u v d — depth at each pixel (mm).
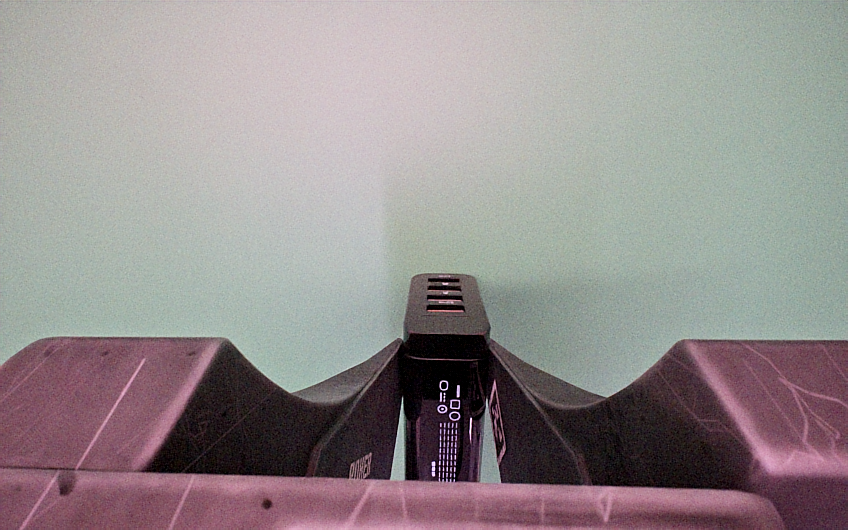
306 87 147
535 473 74
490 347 125
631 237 161
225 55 145
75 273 177
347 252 168
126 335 186
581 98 145
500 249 165
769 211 155
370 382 87
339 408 66
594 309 172
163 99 151
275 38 142
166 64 147
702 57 139
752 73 140
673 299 169
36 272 177
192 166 159
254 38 143
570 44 139
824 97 141
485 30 139
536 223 161
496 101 146
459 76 144
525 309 173
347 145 154
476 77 144
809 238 158
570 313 173
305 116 151
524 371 93
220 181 160
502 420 107
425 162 155
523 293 171
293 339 183
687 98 143
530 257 165
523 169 154
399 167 156
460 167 155
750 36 136
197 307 180
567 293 170
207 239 169
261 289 175
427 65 143
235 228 167
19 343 190
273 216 164
